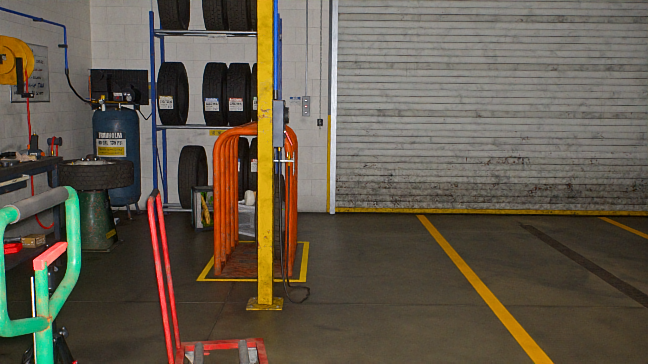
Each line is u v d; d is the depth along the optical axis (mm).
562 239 6445
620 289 4763
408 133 7609
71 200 1323
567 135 7621
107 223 5833
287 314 4108
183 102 7342
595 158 7670
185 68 7562
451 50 7483
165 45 7526
